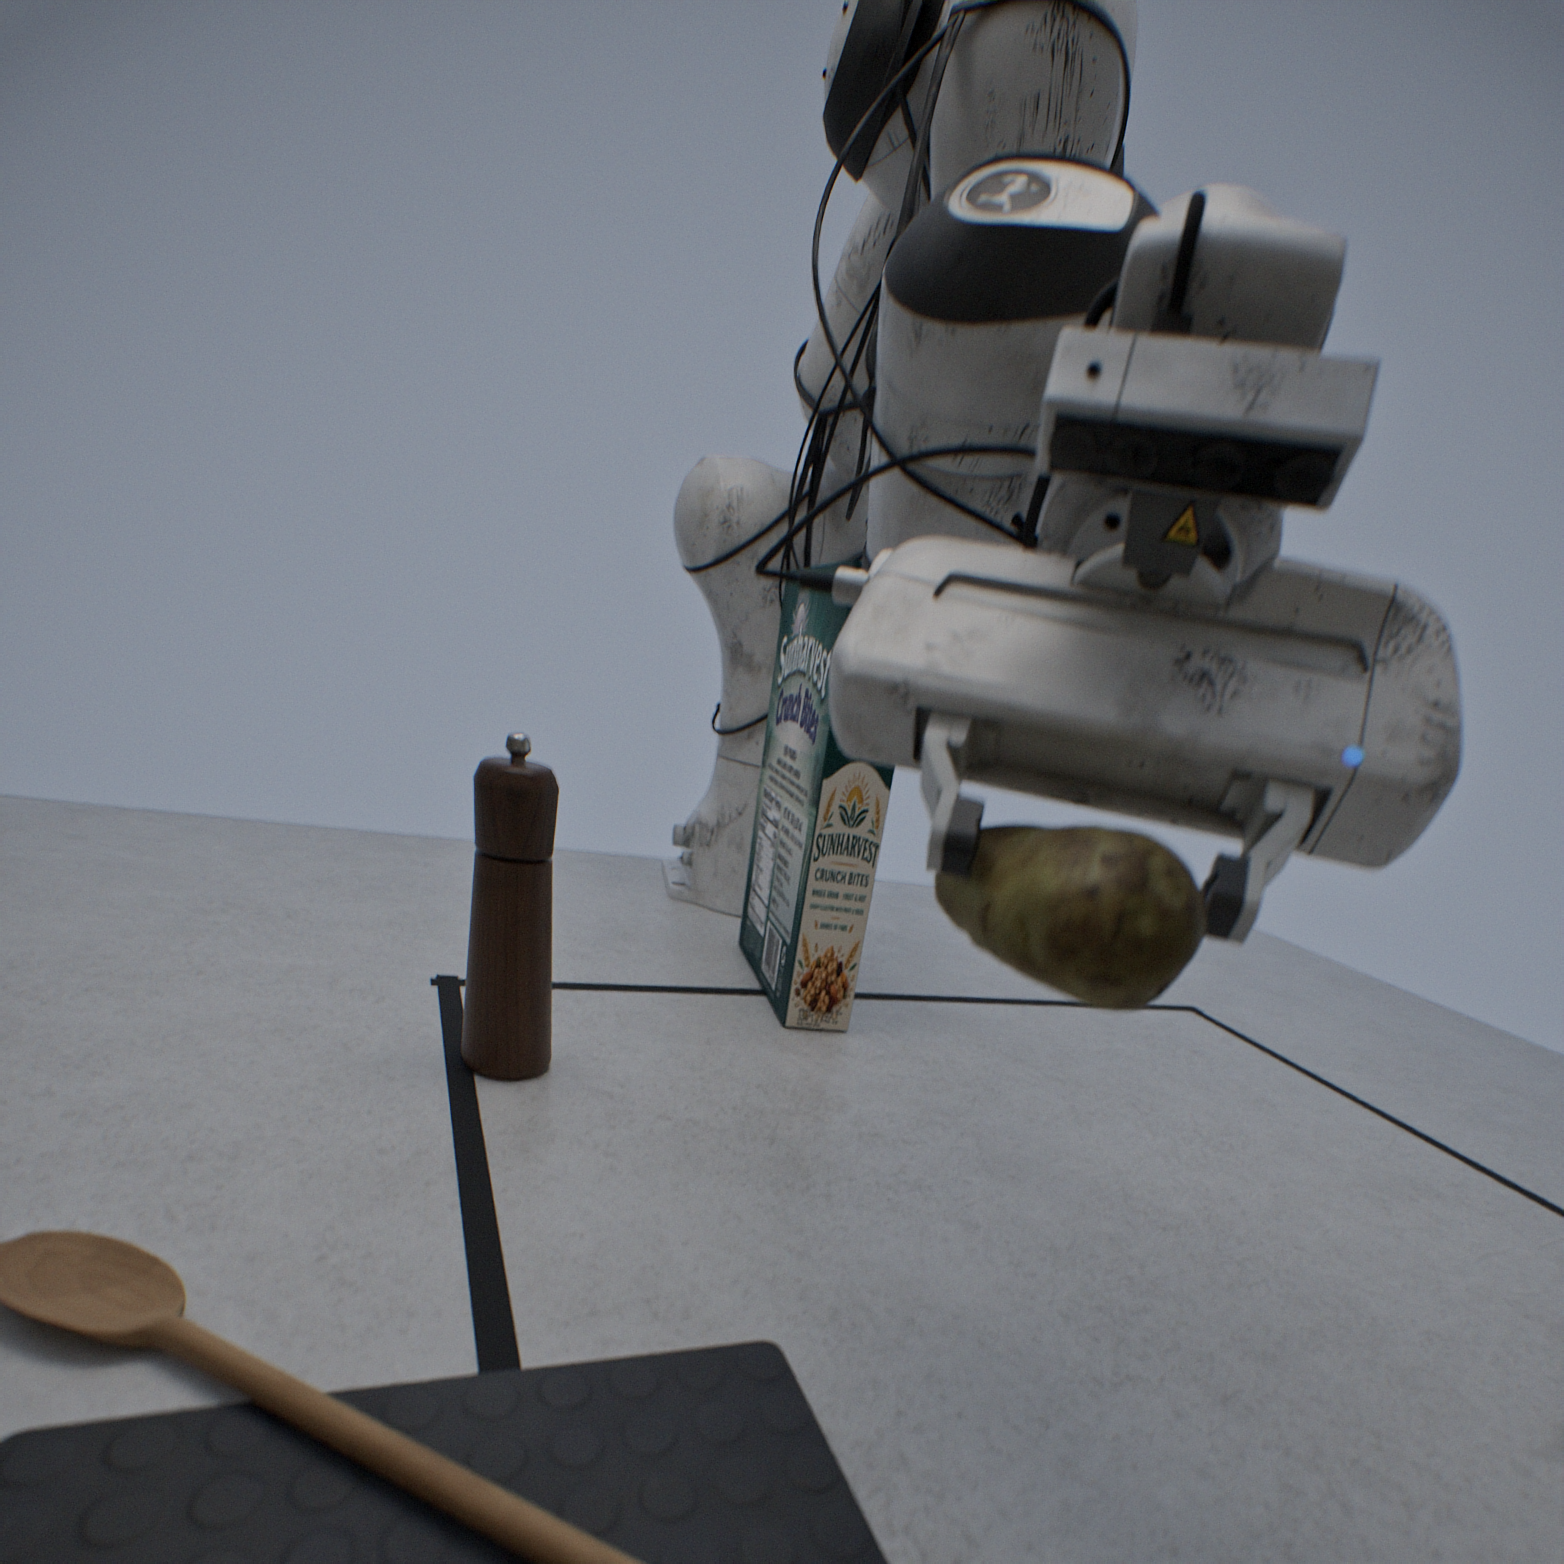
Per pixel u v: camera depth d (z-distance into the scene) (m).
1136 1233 0.536
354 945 0.715
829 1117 0.597
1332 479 0.262
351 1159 0.457
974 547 0.327
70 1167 0.411
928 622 0.312
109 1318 0.327
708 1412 0.348
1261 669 0.292
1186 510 0.286
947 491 0.397
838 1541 0.307
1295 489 0.267
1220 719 0.284
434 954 0.728
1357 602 0.293
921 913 1.166
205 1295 0.357
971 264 0.342
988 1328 0.430
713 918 0.968
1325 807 0.284
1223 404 0.258
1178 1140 0.670
